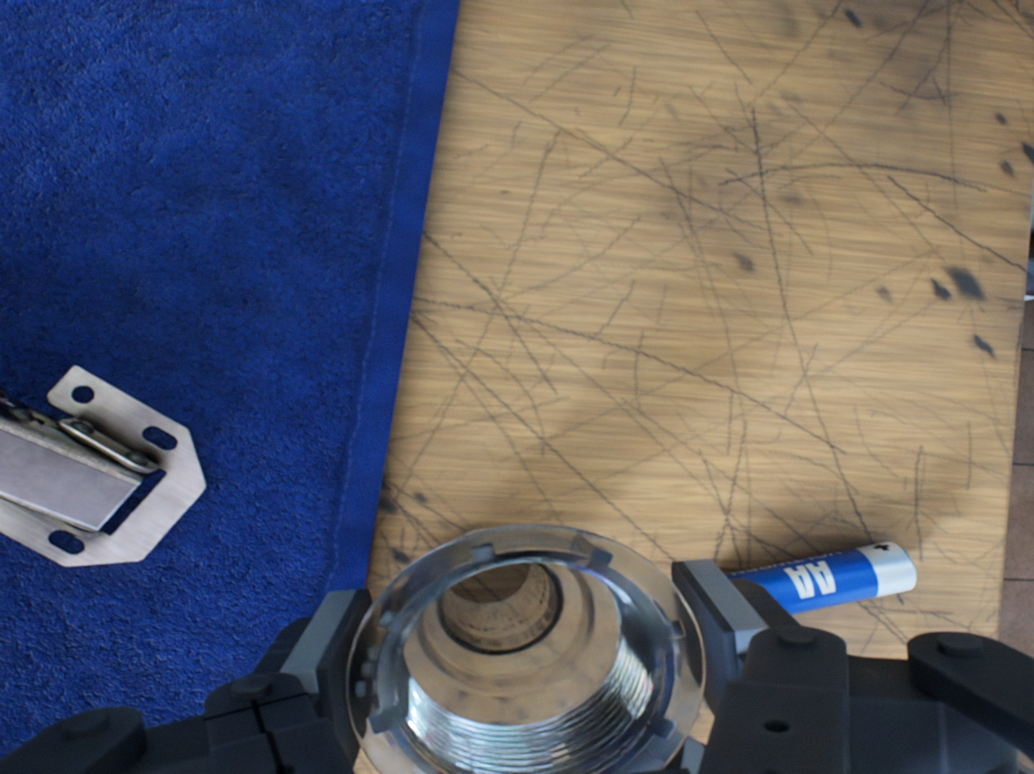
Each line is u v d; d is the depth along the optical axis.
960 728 0.098
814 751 0.075
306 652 0.121
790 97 0.214
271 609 0.192
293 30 0.193
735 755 0.075
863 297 0.216
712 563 0.146
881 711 0.101
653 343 0.209
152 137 0.188
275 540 0.192
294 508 0.192
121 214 0.187
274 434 0.192
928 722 0.099
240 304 0.191
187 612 0.189
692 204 0.210
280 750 0.083
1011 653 0.100
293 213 0.193
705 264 0.211
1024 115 0.223
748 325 0.212
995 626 0.221
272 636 0.192
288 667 0.116
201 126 0.190
